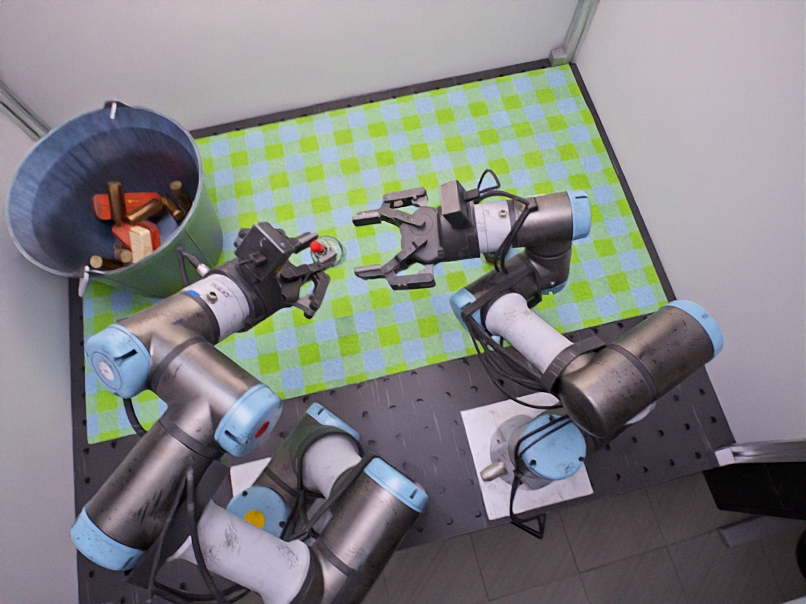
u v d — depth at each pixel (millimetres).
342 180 1086
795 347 726
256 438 434
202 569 411
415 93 1168
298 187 1083
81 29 853
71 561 850
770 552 1620
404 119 1135
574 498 886
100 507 389
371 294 1005
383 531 501
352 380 953
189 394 415
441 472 903
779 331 750
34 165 849
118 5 830
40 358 892
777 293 738
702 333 520
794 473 1277
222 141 1124
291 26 948
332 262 647
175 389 418
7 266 860
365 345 974
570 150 1104
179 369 420
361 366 961
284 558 471
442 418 932
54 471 862
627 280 1008
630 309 989
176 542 405
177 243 827
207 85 1031
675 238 956
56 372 927
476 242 628
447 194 577
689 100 830
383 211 678
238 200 1076
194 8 868
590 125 1122
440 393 947
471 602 1591
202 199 863
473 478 899
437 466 906
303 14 930
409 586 1607
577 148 1105
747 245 776
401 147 1111
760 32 662
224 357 444
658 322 535
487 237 630
